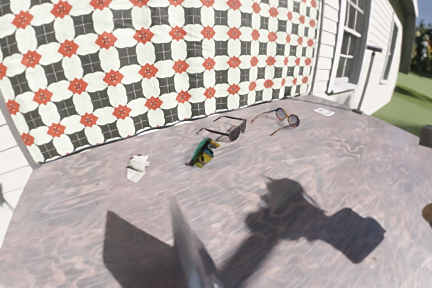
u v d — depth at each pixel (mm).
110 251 252
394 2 1508
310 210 318
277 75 872
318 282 194
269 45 775
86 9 367
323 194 350
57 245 242
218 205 349
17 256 194
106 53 458
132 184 406
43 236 251
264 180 407
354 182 369
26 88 361
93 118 533
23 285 153
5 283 139
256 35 704
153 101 631
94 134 559
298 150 512
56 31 354
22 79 343
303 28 811
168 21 511
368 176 379
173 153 522
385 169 392
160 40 528
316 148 516
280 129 639
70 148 527
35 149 452
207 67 665
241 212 331
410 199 280
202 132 636
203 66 653
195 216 327
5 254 187
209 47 629
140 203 355
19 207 301
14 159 471
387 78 2604
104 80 496
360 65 1541
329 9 918
